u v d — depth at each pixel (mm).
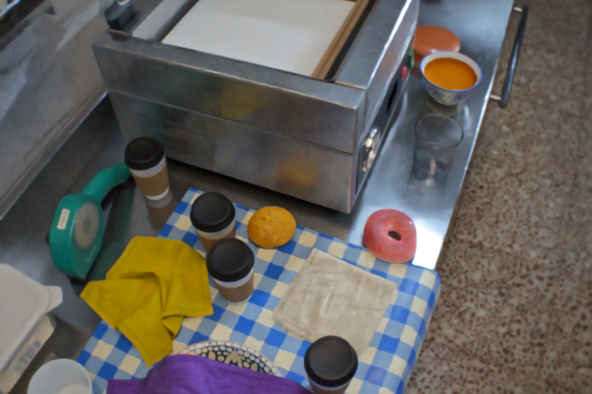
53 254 824
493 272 1816
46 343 813
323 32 903
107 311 840
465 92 1006
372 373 757
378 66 773
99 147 1041
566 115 2234
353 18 884
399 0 865
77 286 871
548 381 1575
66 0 863
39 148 921
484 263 1839
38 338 783
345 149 787
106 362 790
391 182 963
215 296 849
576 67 2419
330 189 870
